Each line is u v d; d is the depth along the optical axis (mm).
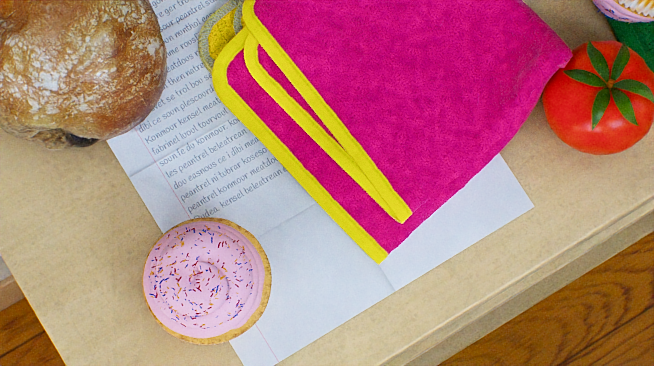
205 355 804
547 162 837
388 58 825
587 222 832
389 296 817
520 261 825
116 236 815
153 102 808
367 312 814
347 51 824
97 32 776
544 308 1697
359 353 809
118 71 781
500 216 829
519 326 1691
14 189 817
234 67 827
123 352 802
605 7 832
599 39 854
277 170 827
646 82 807
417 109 820
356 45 825
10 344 1655
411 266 820
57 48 770
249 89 825
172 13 842
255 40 826
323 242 820
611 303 1703
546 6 857
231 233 776
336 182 816
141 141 826
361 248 815
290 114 820
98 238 814
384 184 810
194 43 840
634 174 839
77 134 802
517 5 827
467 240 825
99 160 823
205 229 770
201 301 754
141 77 791
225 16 839
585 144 808
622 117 800
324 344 809
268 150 829
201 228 774
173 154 826
